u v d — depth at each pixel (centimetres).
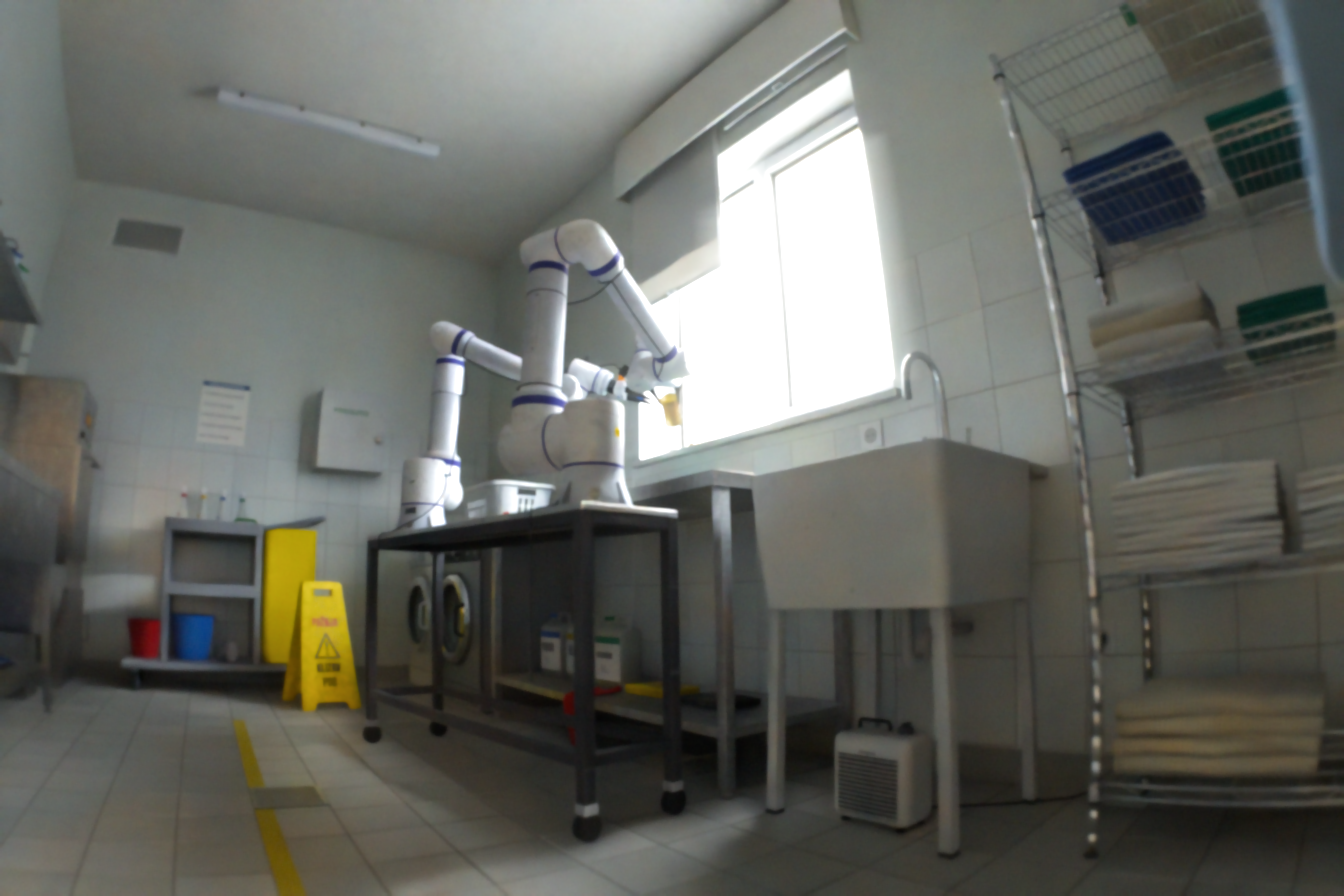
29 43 172.3
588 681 146.4
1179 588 134.6
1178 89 136.1
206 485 352.9
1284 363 109.0
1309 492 89.8
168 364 346.8
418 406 444.8
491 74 295.9
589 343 370.3
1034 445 170.1
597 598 336.9
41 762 137.1
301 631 292.3
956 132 195.5
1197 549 106.5
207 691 302.8
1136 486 117.3
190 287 359.3
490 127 337.0
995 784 163.4
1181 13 108.4
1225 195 128.1
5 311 195.2
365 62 276.4
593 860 129.3
